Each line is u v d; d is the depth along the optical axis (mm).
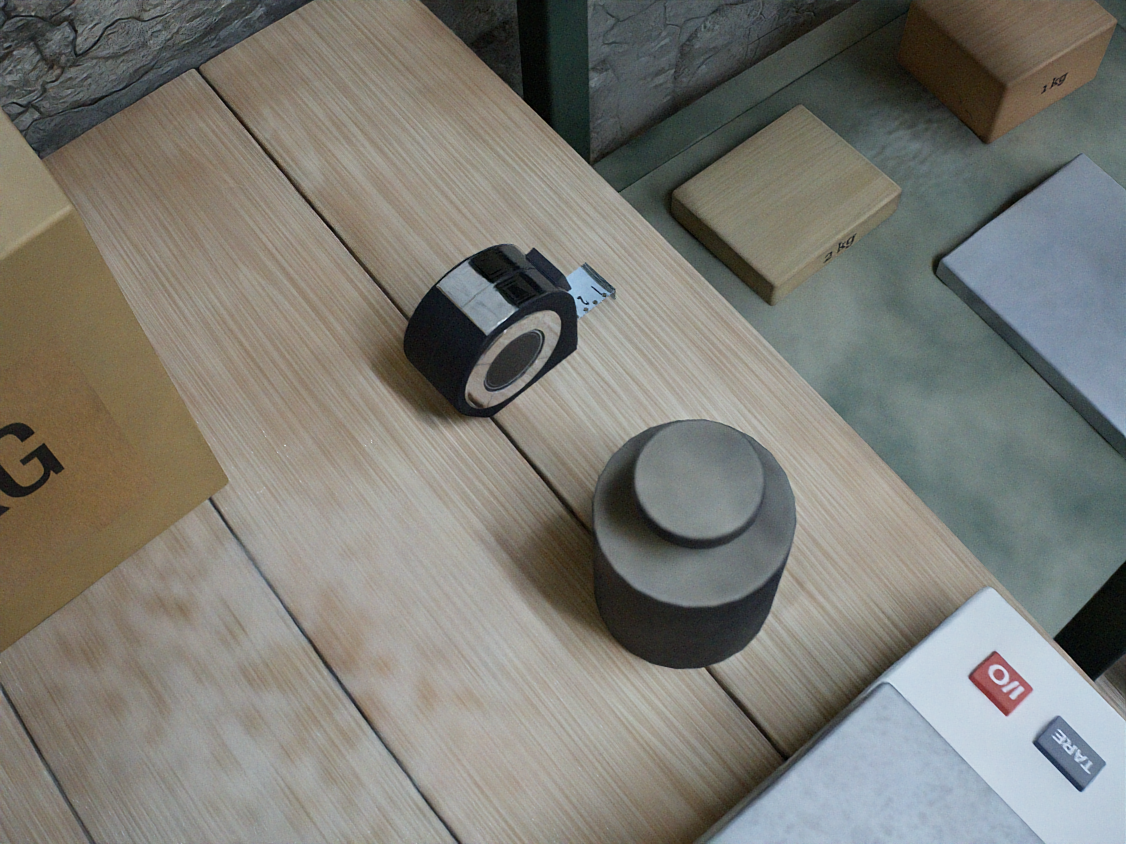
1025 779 557
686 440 570
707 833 546
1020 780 556
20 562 615
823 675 652
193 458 661
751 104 1231
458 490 701
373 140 810
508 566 681
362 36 852
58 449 577
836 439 711
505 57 1076
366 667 657
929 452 1062
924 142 1209
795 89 1239
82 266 508
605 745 638
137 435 614
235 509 698
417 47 846
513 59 1085
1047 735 571
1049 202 1146
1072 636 819
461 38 1038
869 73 1248
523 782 630
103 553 663
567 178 794
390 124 816
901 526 688
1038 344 1078
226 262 771
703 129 1217
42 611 660
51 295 507
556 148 805
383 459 710
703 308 750
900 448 1064
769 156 1158
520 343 683
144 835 618
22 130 805
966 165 1196
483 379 679
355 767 634
